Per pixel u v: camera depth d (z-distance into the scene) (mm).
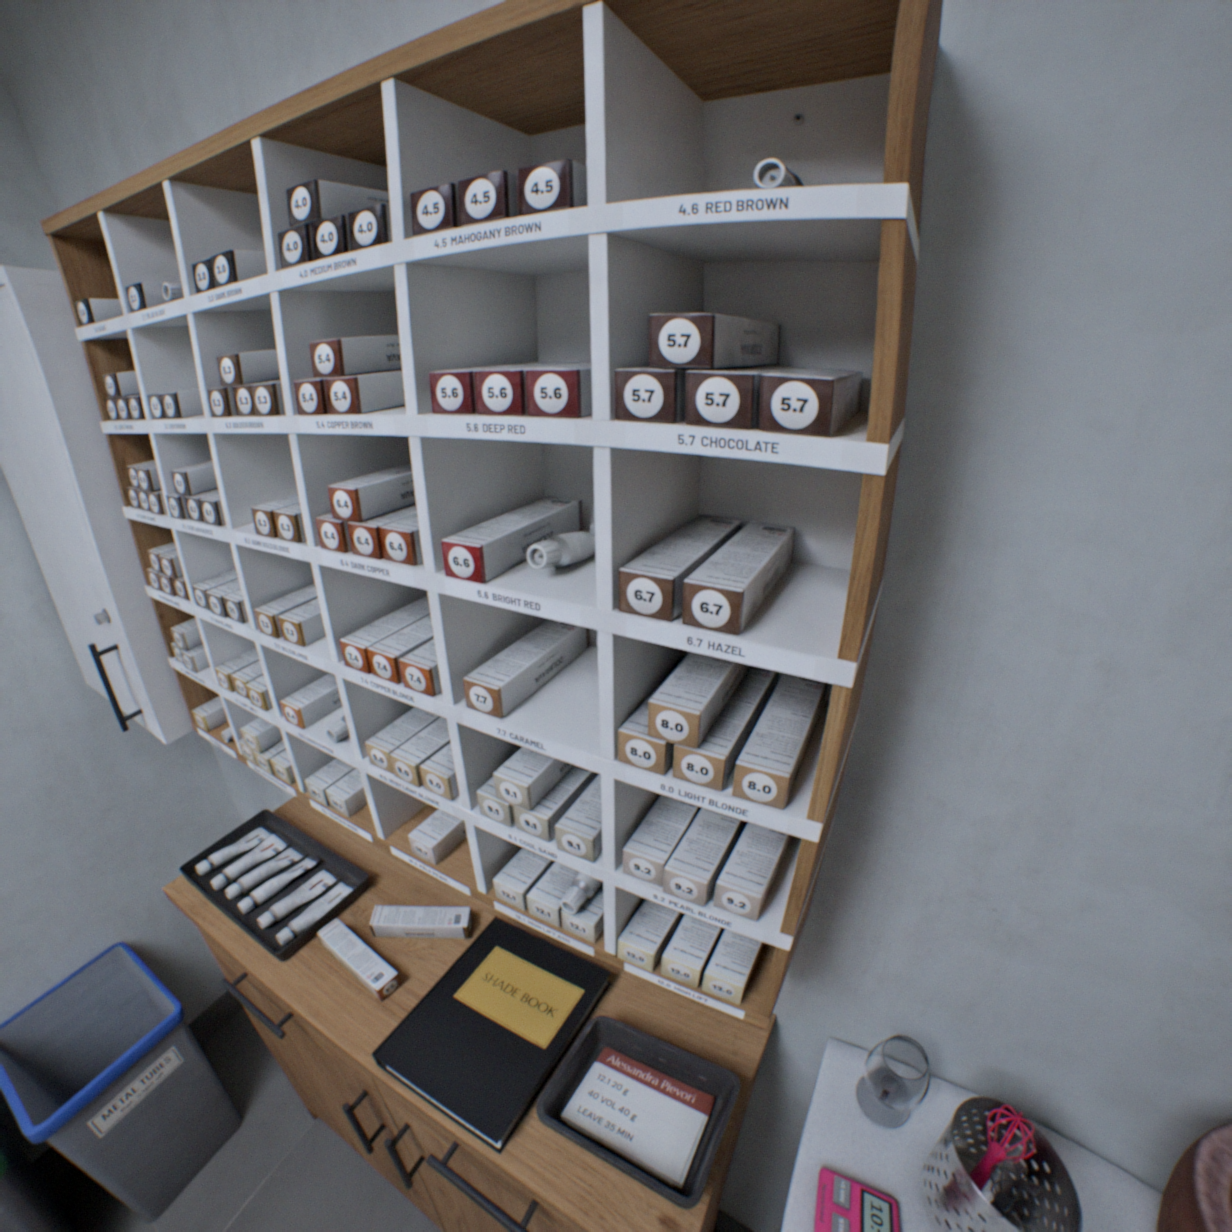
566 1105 642
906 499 455
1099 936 488
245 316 597
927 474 440
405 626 630
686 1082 664
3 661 982
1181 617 376
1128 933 474
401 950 853
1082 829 465
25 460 838
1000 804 498
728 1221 1067
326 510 573
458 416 422
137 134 743
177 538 729
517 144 464
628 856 510
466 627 544
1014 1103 607
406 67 337
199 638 865
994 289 368
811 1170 568
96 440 756
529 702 552
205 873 961
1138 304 329
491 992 762
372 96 371
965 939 564
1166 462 351
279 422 527
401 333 423
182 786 1352
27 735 1033
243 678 778
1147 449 354
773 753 425
